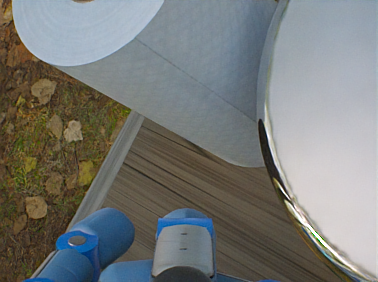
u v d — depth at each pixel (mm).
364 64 393
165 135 667
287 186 396
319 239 379
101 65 423
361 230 369
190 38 435
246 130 538
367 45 396
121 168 681
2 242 1791
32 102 1875
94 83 454
